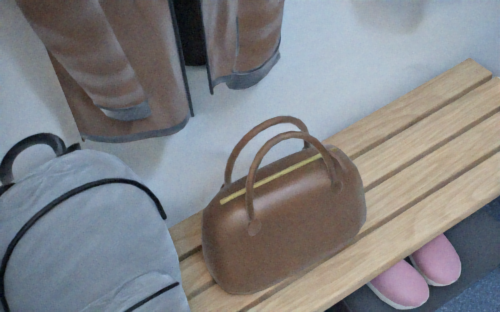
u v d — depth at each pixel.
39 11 1.044
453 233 1.930
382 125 1.752
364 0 1.593
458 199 1.608
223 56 1.290
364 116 1.808
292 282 1.504
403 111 1.776
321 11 1.540
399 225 1.574
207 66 1.263
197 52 1.358
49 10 1.048
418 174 1.656
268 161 1.700
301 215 1.405
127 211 1.207
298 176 1.391
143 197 1.232
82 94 1.199
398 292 1.777
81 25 1.082
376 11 1.632
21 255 1.131
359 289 1.842
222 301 1.483
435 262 1.815
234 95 1.531
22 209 1.117
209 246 1.405
